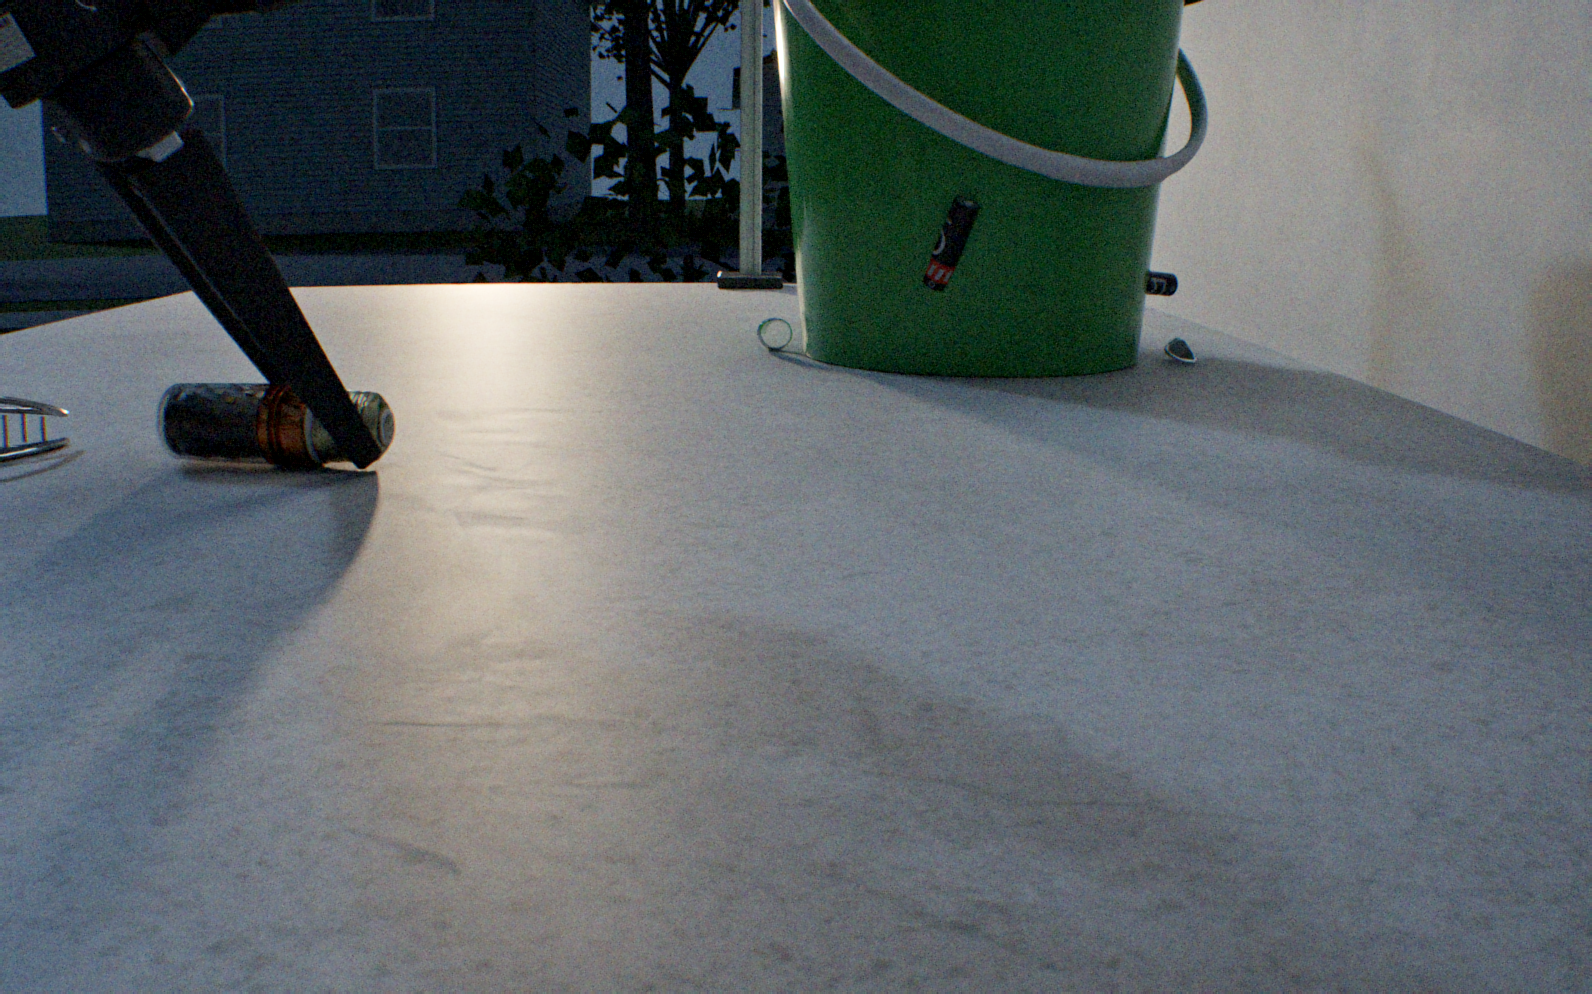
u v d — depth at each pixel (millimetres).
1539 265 687
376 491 445
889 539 393
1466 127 756
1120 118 690
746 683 281
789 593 342
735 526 406
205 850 203
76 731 245
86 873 193
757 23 1218
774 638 308
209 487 449
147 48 384
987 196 683
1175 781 235
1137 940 184
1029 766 242
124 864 197
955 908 193
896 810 224
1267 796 228
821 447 525
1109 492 455
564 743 249
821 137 716
